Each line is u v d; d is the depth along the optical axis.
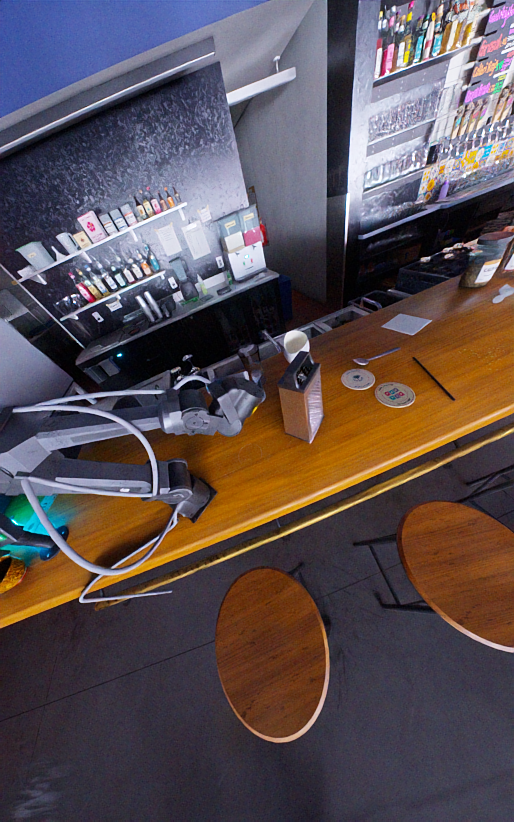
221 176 1.933
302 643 0.496
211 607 1.154
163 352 2.389
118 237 2.017
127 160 1.695
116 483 0.343
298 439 0.556
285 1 1.203
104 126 1.541
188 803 0.753
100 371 2.261
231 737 0.833
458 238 2.508
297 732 0.412
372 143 1.927
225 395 0.302
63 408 0.254
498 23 1.537
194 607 1.176
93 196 1.777
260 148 3.000
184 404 0.304
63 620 1.318
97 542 0.522
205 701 0.921
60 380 1.868
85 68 1.141
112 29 1.084
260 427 0.622
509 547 0.498
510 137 2.194
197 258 2.325
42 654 1.220
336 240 2.366
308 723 0.416
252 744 0.807
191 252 2.271
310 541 1.234
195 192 1.958
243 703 0.458
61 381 1.875
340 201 2.070
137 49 1.149
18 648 1.278
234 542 1.353
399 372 0.605
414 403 0.524
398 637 0.887
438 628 0.870
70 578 0.478
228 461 0.574
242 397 0.316
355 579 1.060
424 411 0.501
